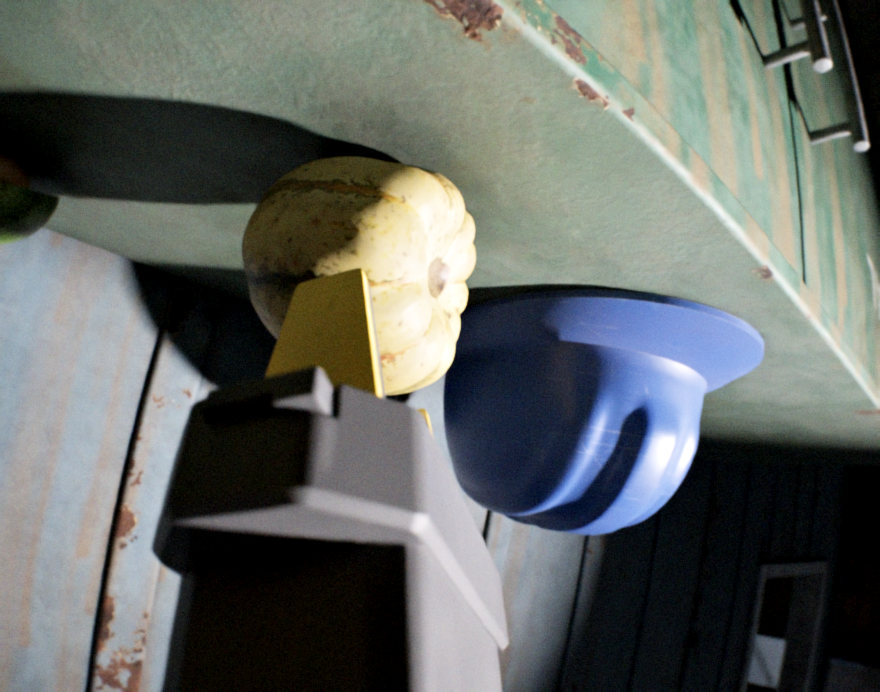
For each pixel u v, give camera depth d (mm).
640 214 215
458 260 220
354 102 179
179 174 251
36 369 365
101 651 364
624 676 795
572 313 314
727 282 256
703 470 983
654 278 271
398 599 81
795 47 284
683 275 260
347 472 83
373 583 82
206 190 264
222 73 171
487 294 343
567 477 328
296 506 77
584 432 321
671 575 893
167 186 266
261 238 179
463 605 110
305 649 76
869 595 5223
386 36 146
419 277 180
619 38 183
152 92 185
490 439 358
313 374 88
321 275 171
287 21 144
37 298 368
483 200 231
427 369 197
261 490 78
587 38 169
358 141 203
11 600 333
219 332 461
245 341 476
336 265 169
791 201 298
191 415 93
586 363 329
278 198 181
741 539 1092
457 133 188
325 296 147
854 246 424
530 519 394
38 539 353
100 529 384
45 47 160
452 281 223
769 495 1212
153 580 399
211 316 451
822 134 347
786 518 1295
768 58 299
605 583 771
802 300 261
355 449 87
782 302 262
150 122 207
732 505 1065
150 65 169
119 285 410
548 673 684
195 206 286
